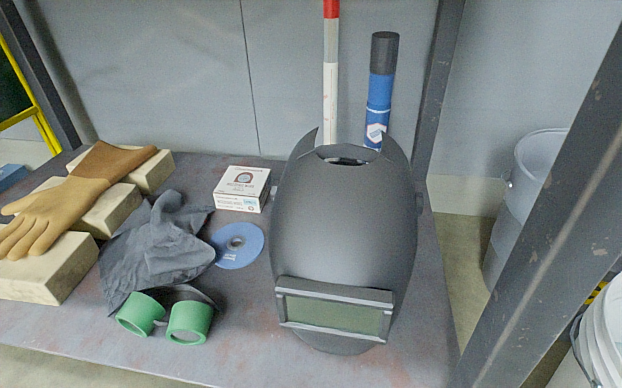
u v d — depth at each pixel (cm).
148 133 104.9
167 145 106.2
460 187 94.5
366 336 38.2
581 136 19.6
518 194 63.3
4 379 66.1
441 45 64.0
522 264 25.4
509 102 78.6
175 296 58.0
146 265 63.5
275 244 40.4
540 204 23.5
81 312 56.1
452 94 80.0
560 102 76.4
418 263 62.1
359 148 44.0
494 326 29.4
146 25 84.7
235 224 71.1
